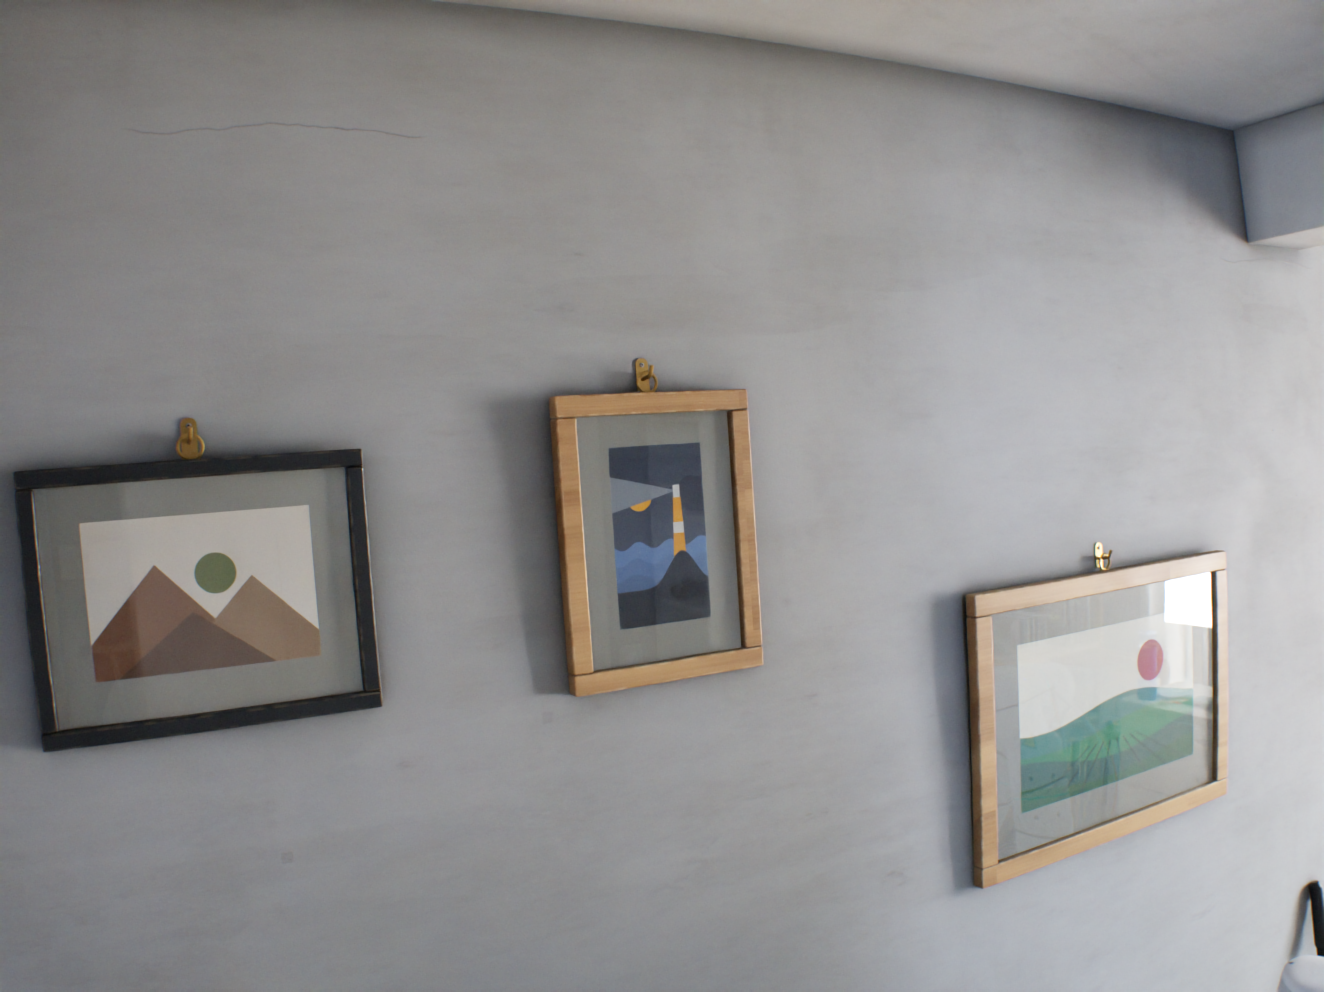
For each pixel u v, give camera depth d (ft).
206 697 3.004
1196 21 3.849
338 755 3.204
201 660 2.997
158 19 2.985
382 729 3.268
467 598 3.403
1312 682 5.529
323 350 3.212
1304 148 4.955
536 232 3.532
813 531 4.003
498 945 3.415
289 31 3.167
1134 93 4.714
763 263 3.930
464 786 3.381
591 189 3.625
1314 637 5.539
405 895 3.283
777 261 3.958
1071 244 4.682
